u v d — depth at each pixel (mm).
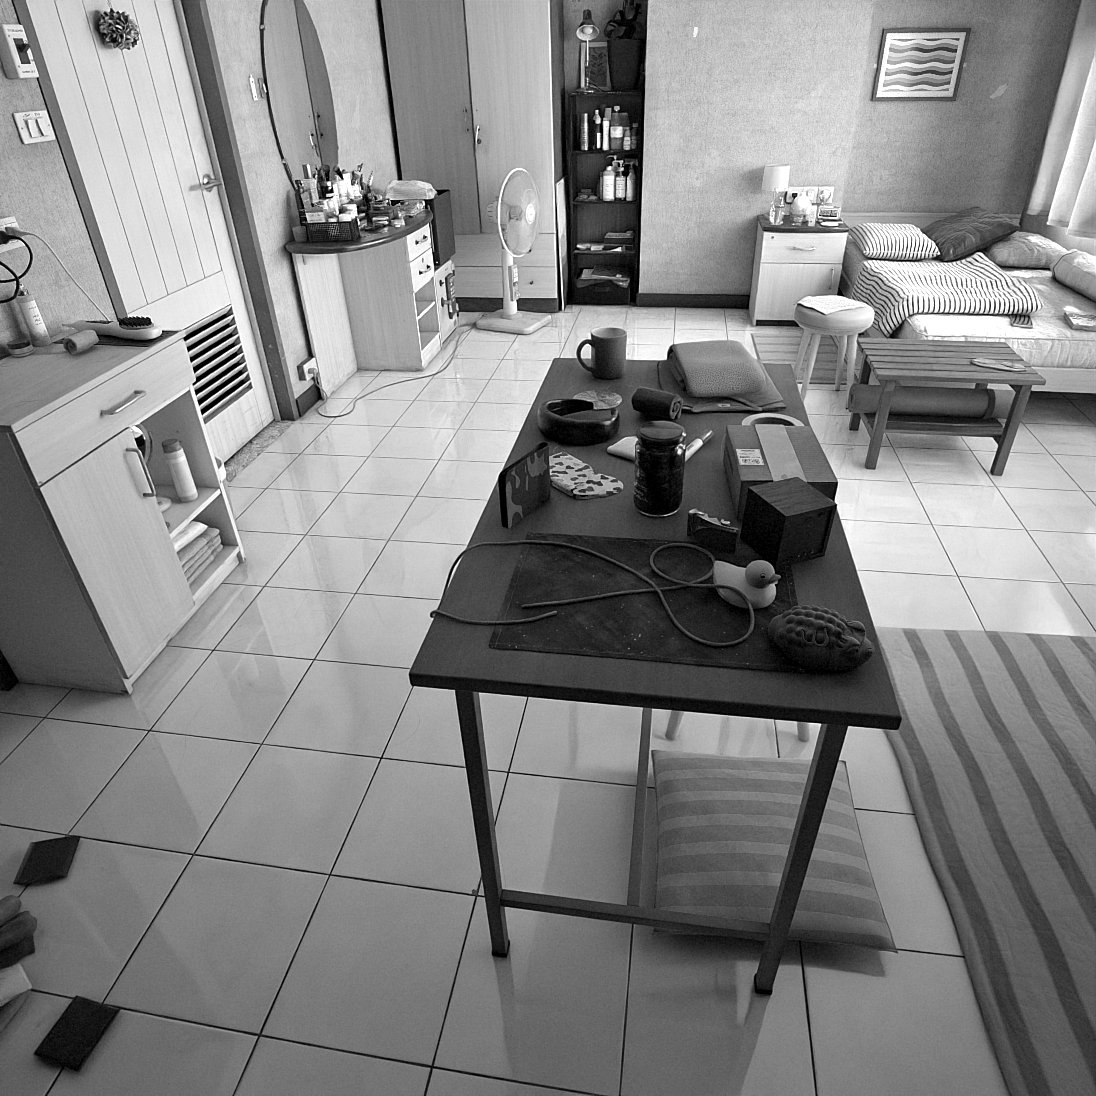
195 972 1294
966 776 1592
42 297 1950
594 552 1046
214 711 1834
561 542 1079
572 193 4484
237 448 3069
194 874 1457
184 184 2623
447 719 1790
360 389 3646
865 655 820
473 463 2930
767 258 4062
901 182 4370
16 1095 1132
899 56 4025
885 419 2672
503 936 1267
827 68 3858
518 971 1284
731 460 1176
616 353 1586
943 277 3317
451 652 886
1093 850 1430
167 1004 1249
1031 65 3951
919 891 1380
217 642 2057
